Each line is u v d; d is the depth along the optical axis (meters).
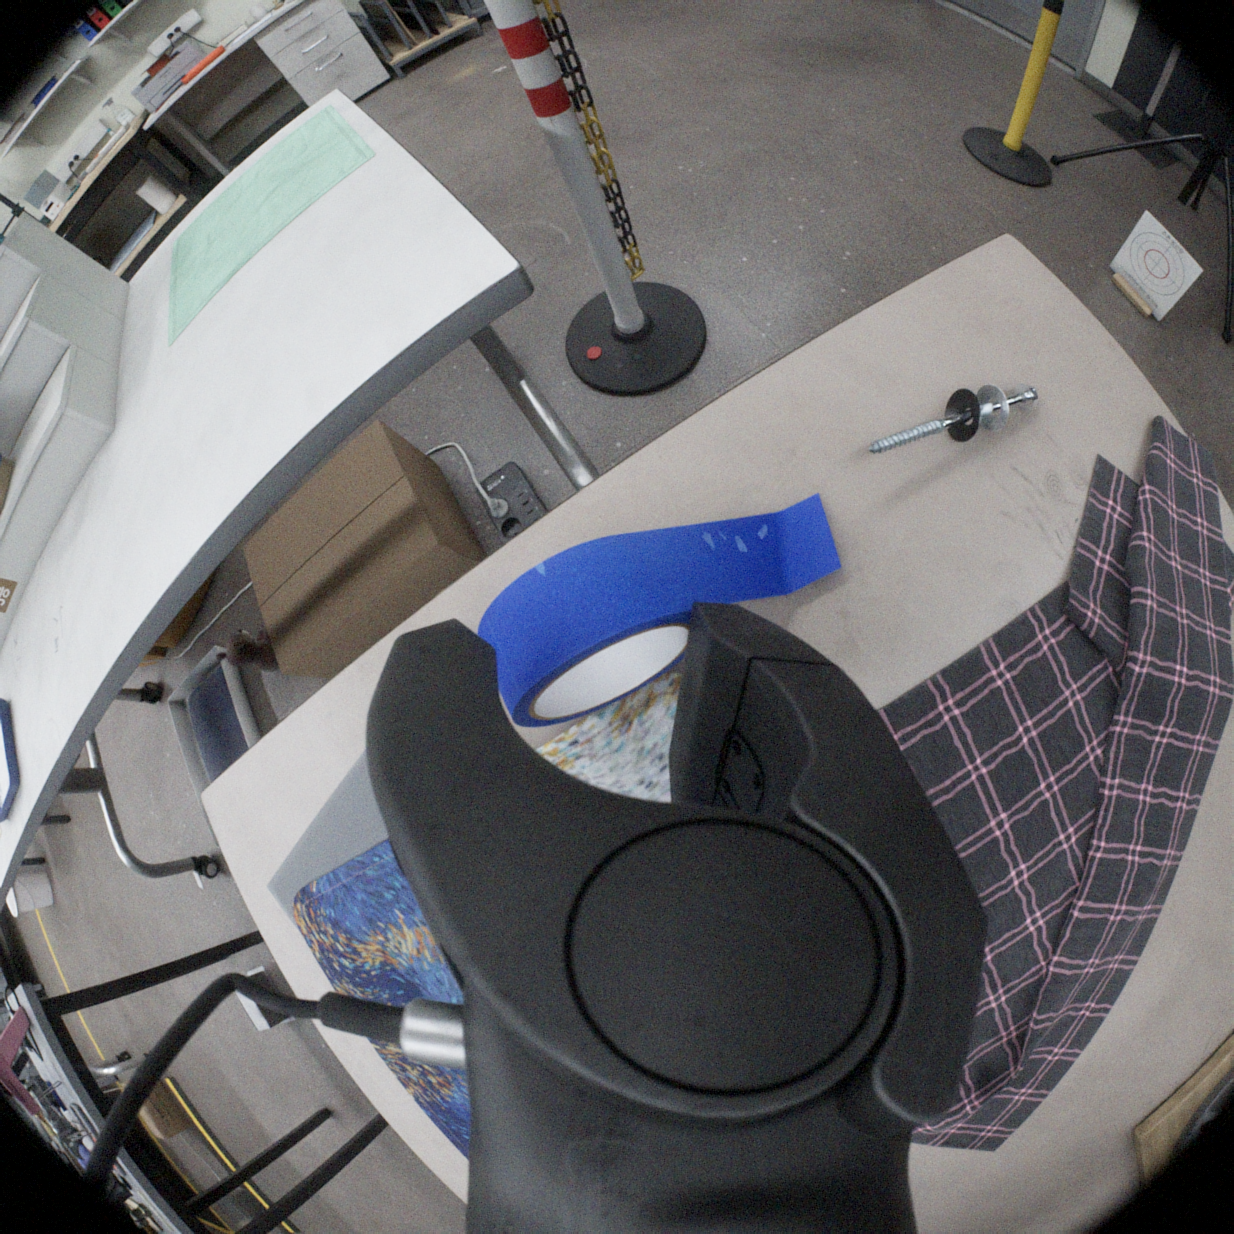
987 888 0.165
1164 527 0.161
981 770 0.175
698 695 0.130
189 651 1.211
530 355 1.101
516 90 1.378
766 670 0.103
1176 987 0.119
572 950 0.051
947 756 0.180
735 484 0.218
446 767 0.074
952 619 0.189
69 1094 0.262
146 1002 1.103
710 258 1.054
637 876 0.060
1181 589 0.154
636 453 0.229
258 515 0.302
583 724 0.211
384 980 0.209
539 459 1.050
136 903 1.157
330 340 0.289
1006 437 0.194
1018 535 0.187
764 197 1.059
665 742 0.203
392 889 0.216
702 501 0.219
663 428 1.005
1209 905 0.124
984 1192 0.116
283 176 0.373
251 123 1.704
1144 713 0.152
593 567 0.152
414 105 1.519
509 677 0.155
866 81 1.082
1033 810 0.166
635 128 1.197
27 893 1.183
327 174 0.347
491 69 1.467
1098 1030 0.130
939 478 0.199
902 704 0.187
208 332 0.338
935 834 0.065
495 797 0.070
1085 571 0.174
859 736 0.084
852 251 0.986
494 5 0.327
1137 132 0.802
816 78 1.119
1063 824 0.161
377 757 0.075
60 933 1.305
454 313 0.269
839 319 0.966
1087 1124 0.110
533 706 0.164
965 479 0.196
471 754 0.077
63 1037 0.329
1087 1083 0.121
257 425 0.292
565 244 1.147
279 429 0.285
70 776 0.780
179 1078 1.025
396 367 0.278
